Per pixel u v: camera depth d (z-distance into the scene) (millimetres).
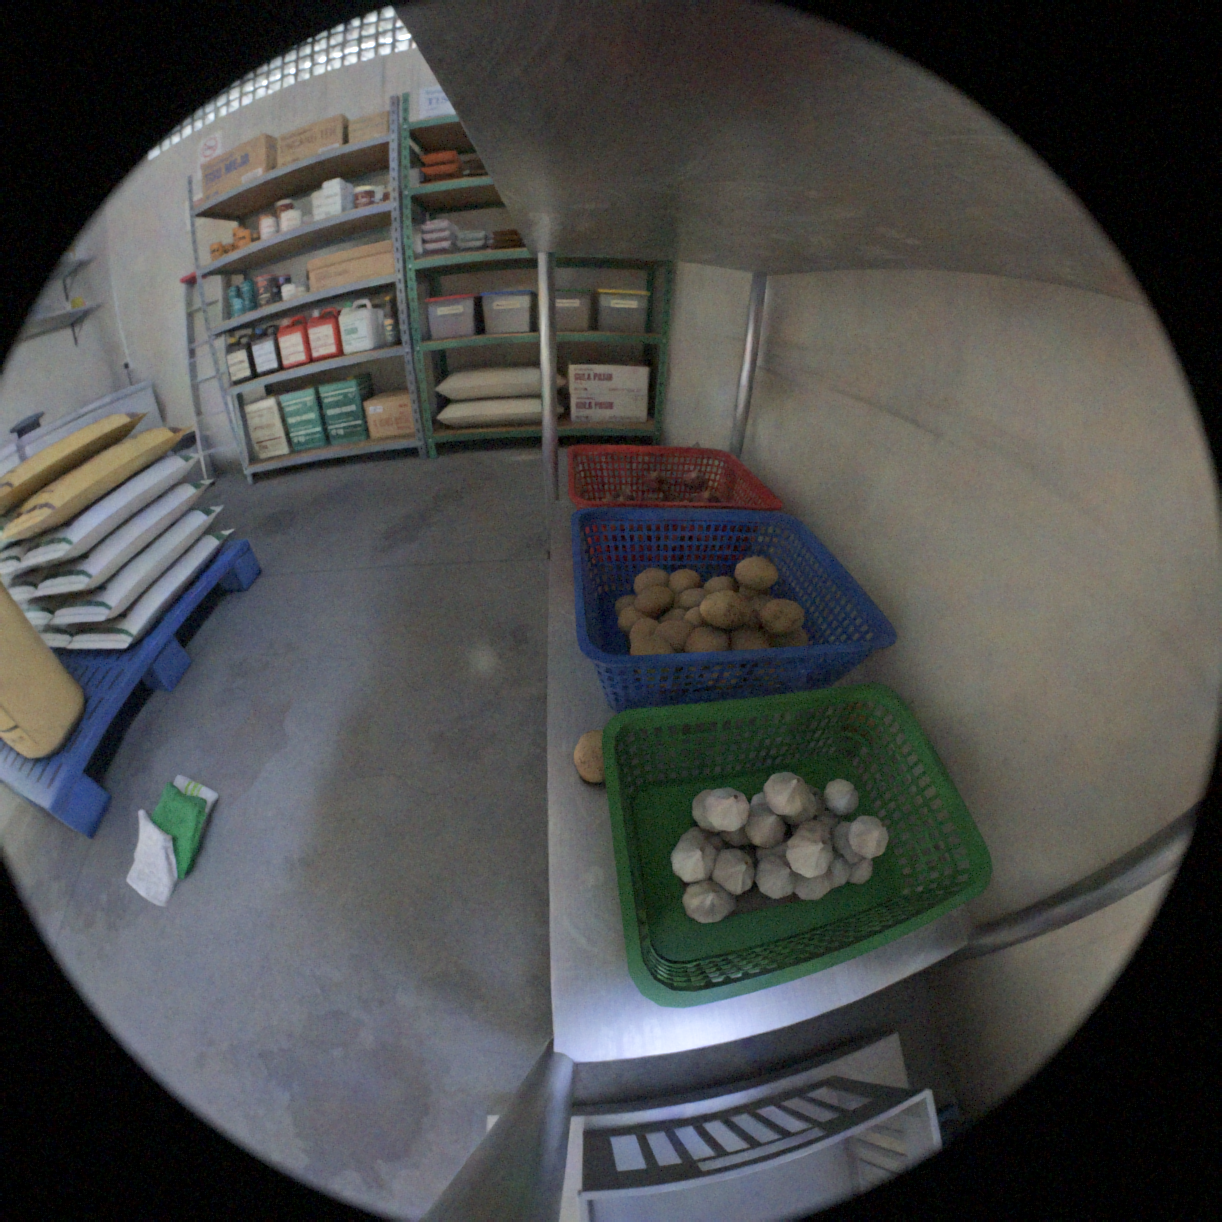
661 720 407
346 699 772
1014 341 256
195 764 594
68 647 563
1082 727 226
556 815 434
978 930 256
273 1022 294
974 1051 204
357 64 706
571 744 509
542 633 947
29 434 733
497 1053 331
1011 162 65
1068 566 250
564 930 334
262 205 1121
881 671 581
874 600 599
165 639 714
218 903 407
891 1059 235
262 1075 225
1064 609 258
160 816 450
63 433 961
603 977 297
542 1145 73
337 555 1217
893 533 541
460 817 601
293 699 758
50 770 354
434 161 1049
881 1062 236
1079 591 238
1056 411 231
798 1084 242
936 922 291
